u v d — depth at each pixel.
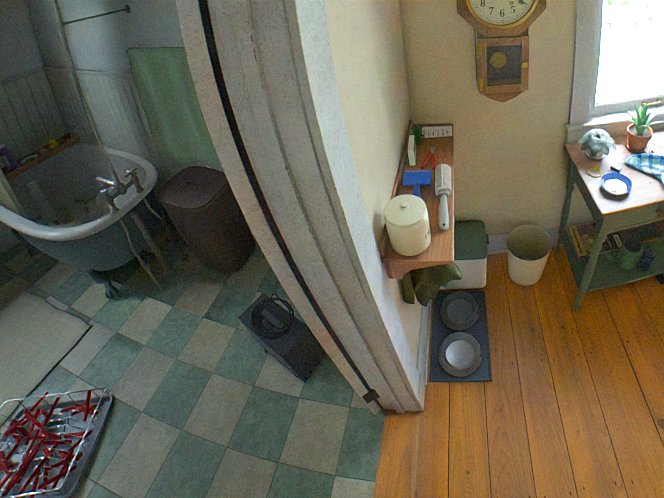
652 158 1.059
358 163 0.594
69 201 1.265
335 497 0.412
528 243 1.406
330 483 0.446
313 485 0.434
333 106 0.464
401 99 1.133
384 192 0.761
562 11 1.215
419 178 0.902
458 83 1.288
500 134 1.336
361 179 0.597
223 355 0.802
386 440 0.586
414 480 0.471
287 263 0.469
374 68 0.795
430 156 1.048
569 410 0.642
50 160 1.267
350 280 0.477
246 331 0.938
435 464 0.517
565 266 1.322
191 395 0.613
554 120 1.317
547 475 0.459
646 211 0.906
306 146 0.407
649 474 0.399
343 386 0.770
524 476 0.465
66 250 0.792
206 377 0.694
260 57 0.381
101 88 1.386
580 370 0.781
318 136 0.408
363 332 0.530
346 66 0.588
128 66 1.348
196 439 0.482
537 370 0.815
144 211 1.143
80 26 1.312
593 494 0.388
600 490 0.394
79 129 1.490
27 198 1.048
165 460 0.397
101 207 1.307
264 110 0.386
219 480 0.393
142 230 1.067
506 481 0.458
